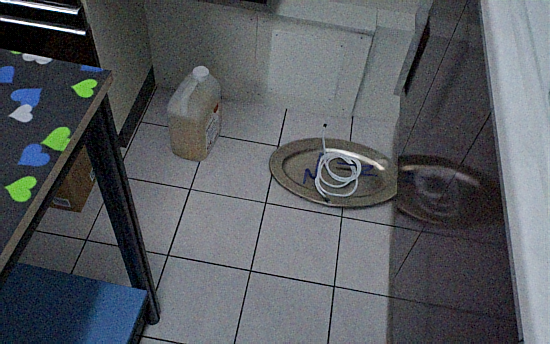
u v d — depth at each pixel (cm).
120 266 149.7
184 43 176.9
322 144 182.2
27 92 69.8
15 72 71.9
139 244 109.0
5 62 72.9
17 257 60.7
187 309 143.4
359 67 172.6
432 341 96.4
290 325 142.9
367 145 185.5
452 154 105.6
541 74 79.6
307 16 161.3
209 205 164.7
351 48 167.1
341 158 180.4
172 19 169.8
